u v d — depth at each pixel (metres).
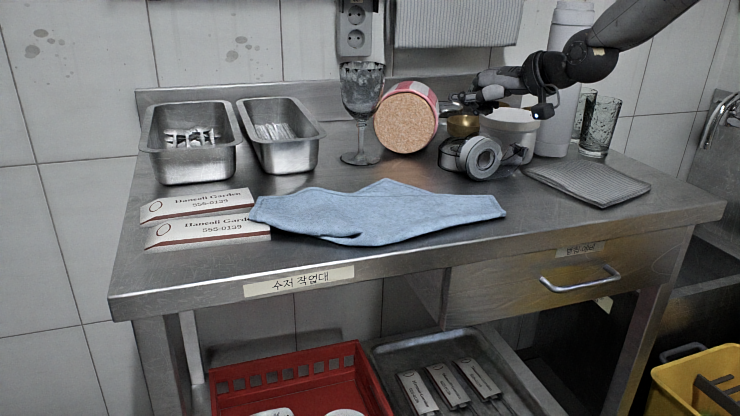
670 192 0.801
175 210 0.669
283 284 0.578
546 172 0.826
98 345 1.192
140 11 0.928
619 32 0.592
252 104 1.020
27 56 0.900
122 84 0.971
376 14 1.071
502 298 0.737
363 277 0.611
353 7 1.028
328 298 1.352
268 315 1.313
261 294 0.574
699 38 1.383
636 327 0.928
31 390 1.186
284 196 0.742
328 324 1.390
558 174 0.821
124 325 1.192
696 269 1.533
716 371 1.295
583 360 1.468
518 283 0.735
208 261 0.583
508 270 0.716
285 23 1.020
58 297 1.110
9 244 1.028
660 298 0.881
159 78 0.988
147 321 0.576
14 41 0.883
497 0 1.063
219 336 1.292
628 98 1.392
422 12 1.020
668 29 1.335
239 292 0.564
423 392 1.237
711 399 1.338
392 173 0.844
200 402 1.214
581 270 0.768
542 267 0.737
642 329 0.915
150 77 0.982
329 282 0.598
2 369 1.139
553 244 0.692
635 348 0.936
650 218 0.735
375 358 1.351
